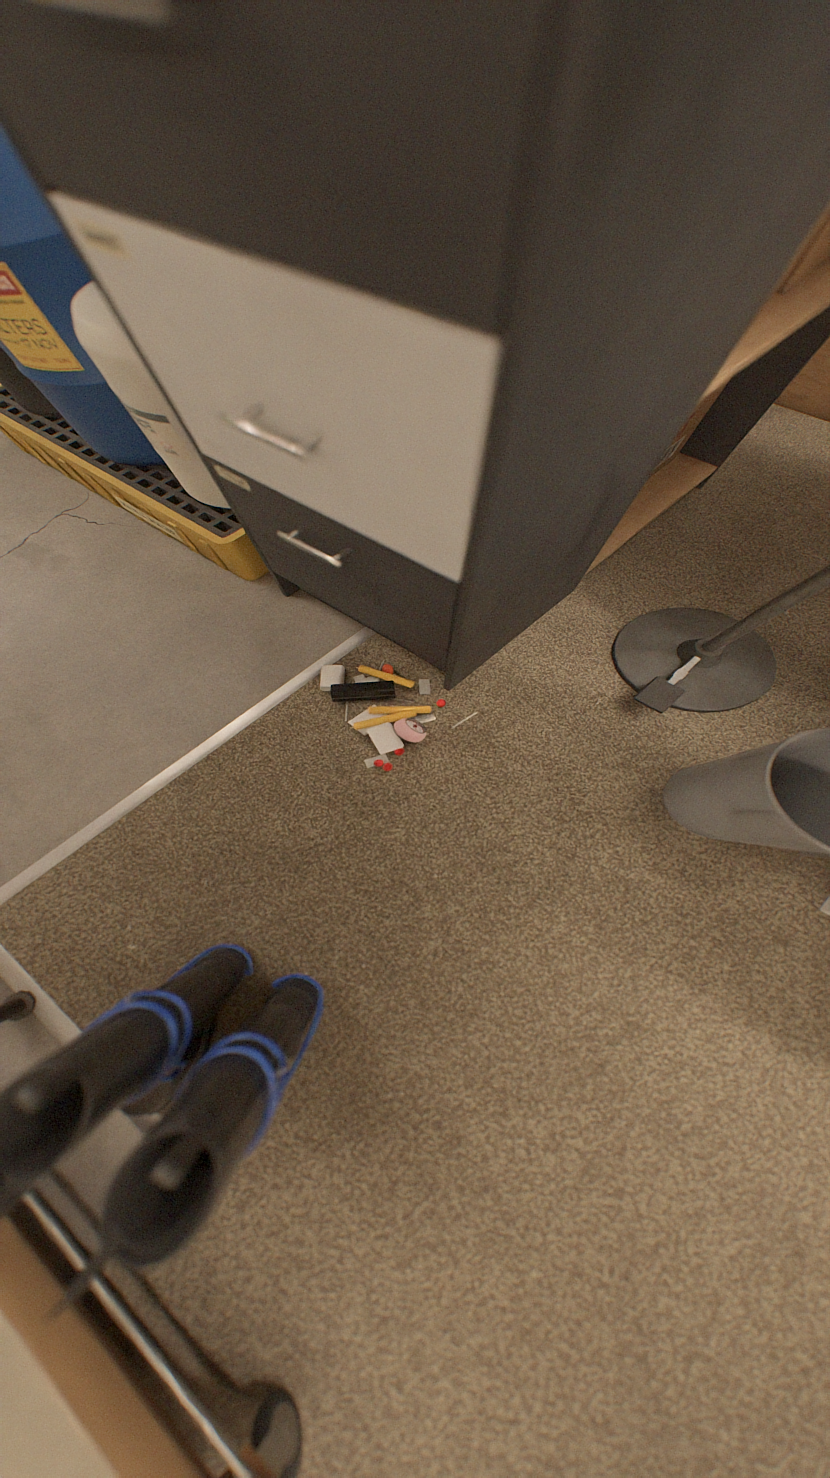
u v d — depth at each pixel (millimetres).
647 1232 563
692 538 1015
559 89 158
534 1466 492
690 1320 531
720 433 949
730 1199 572
